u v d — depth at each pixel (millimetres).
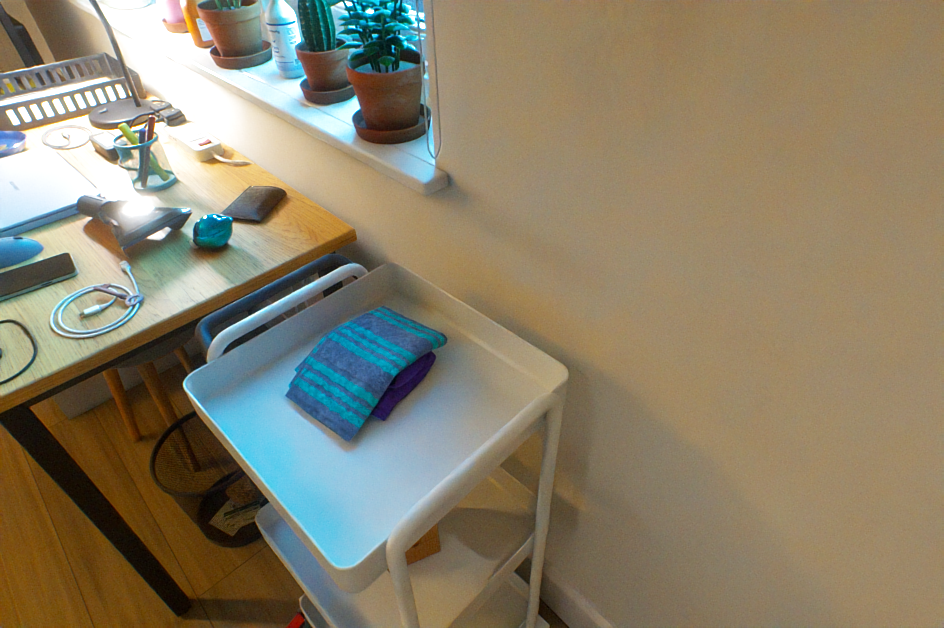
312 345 803
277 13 1015
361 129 848
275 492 629
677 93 487
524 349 725
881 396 484
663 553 835
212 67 1153
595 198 609
